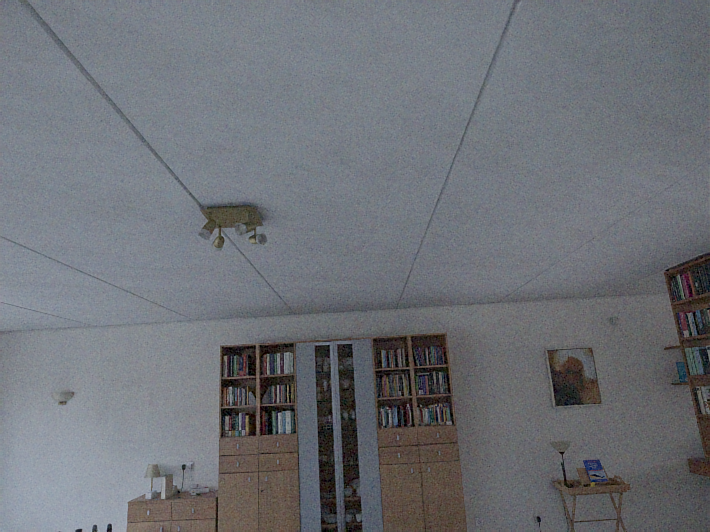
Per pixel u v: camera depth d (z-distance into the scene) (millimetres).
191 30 1233
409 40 1315
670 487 5070
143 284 3821
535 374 5406
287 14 1200
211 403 5404
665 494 5053
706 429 4010
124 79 1403
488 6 1210
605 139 1920
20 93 1435
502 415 5301
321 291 4456
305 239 2947
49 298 4119
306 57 1358
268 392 5070
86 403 5434
